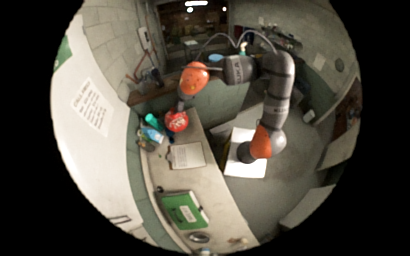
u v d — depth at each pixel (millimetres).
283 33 1452
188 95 429
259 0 1442
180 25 7800
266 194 704
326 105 819
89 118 113
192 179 508
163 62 3034
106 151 144
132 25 729
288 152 1133
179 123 585
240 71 315
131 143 504
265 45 2419
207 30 7985
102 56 306
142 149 594
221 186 460
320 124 1208
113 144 198
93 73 148
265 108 362
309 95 1383
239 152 637
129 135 521
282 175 861
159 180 476
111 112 247
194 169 565
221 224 188
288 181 713
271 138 314
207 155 641
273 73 276
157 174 511
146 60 1334
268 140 320
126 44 660
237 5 2429
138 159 491
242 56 321
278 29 1605
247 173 540
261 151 332
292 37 1249
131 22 680
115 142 214
